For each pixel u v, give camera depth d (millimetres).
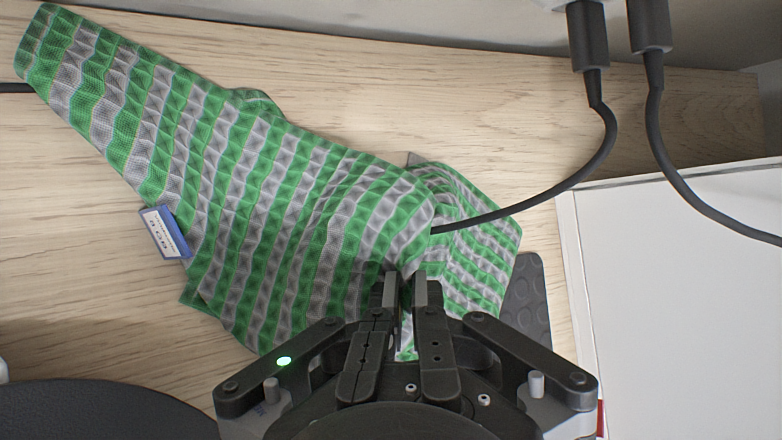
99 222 245
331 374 229
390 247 266
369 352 199
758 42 556
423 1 320
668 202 369
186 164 251
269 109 286
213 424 230
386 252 269
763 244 331
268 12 307
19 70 221
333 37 324
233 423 190
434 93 368
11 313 225
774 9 446
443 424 137
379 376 189
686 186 203
